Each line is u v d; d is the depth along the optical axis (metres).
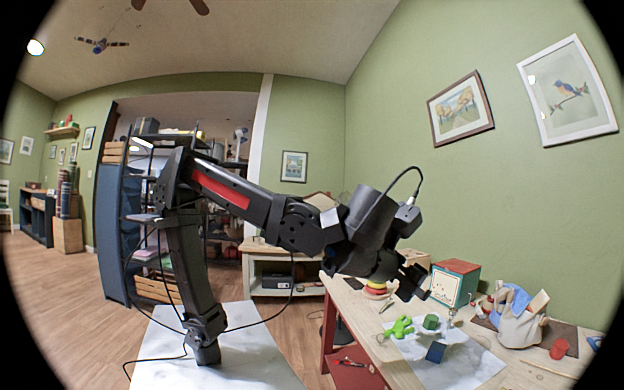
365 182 1.641
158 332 0.238
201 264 0.263
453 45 0.592
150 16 0.769
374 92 1.496
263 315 1.322
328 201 1.764
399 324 0.375
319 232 0.188
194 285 0.230
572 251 0.162
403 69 1.047
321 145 2.177
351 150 2.028
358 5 1.042
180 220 0.236
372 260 0.200
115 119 1.816
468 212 0.605
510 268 0.370
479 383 0.122
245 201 0.219
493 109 0.467
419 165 0.947
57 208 0.810
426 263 0.707
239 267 2.396
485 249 0.495
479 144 0.555
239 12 1.081
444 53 0.665
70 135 1.144
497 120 0.457
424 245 0.851
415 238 0.931
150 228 3.548
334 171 2.190
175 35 1.136
